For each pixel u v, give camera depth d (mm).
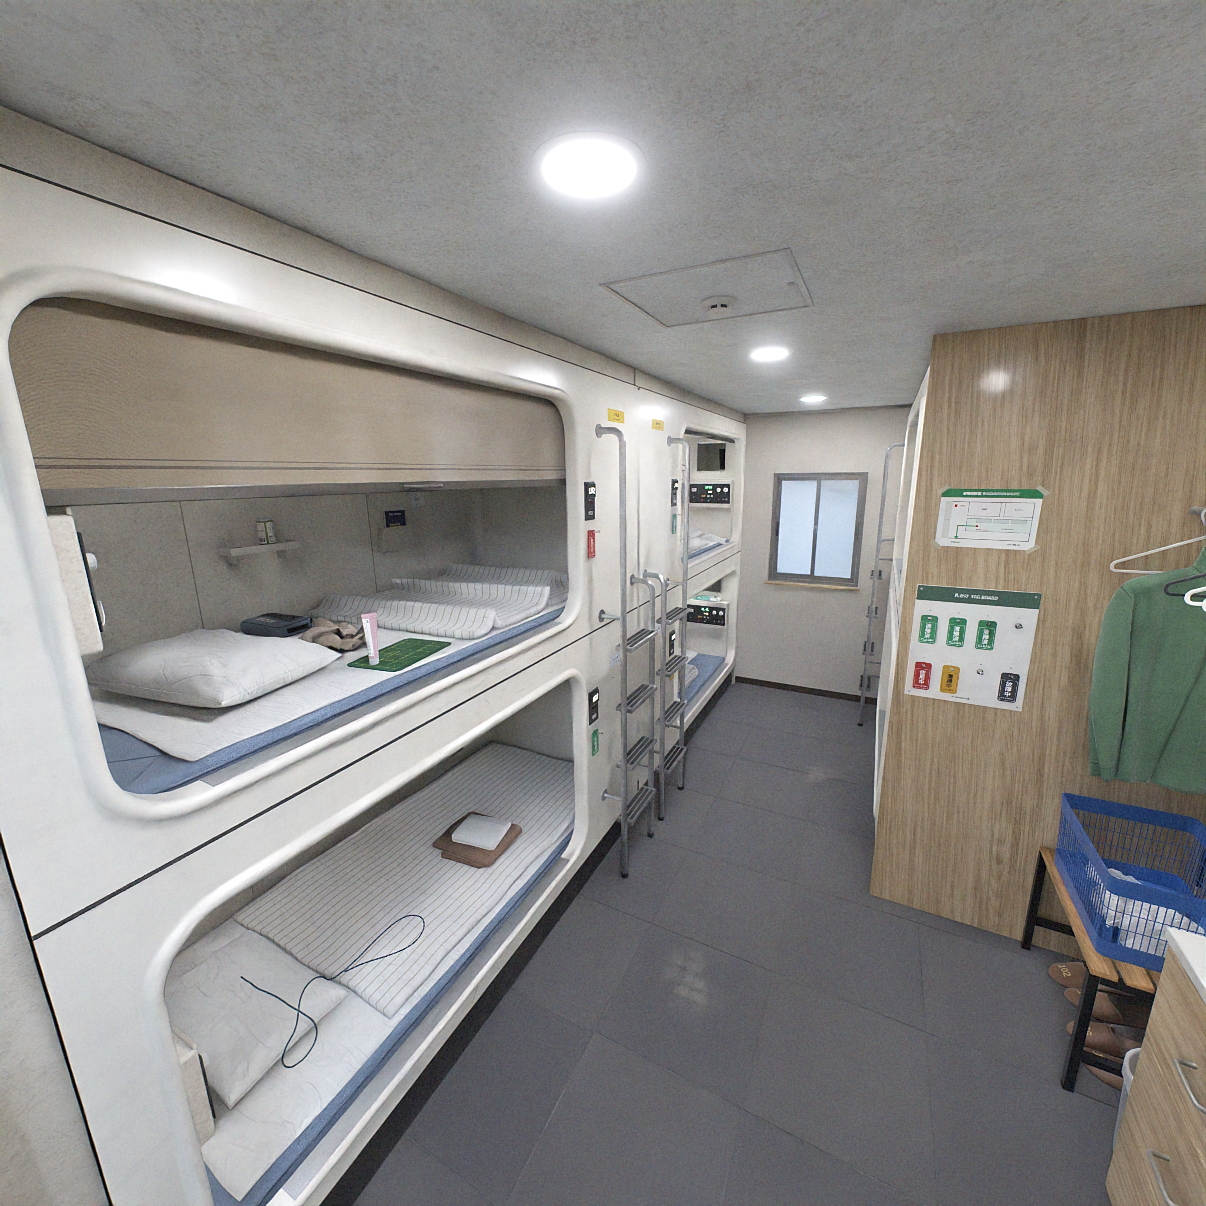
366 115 705
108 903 832
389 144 767
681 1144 1494
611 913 2285
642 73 637
